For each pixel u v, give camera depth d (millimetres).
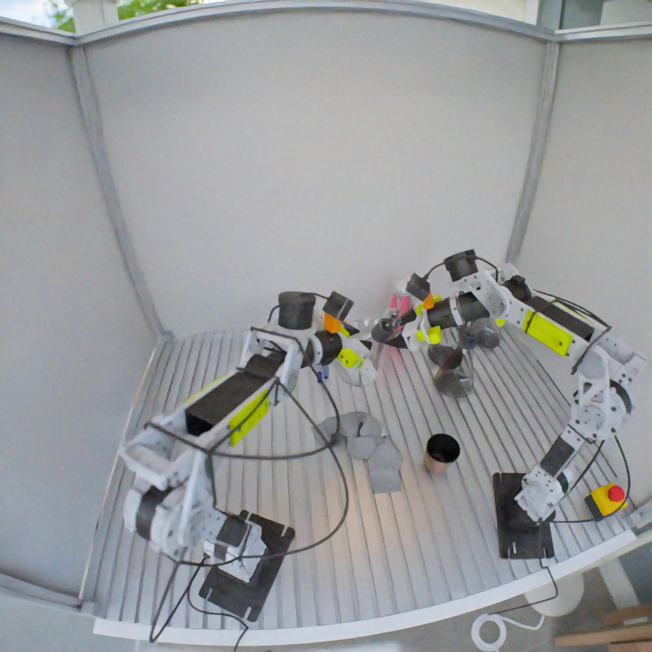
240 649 920
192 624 447
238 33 598
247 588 505
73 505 525
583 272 745
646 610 674
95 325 724
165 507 272
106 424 719
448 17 588
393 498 665
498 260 1085
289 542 583
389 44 648
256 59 644
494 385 916
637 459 565
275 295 1077
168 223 877
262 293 1067
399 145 818
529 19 1157
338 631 451
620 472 613
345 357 574
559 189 784
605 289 672
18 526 371
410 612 471
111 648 673
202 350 1066
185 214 869
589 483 625
